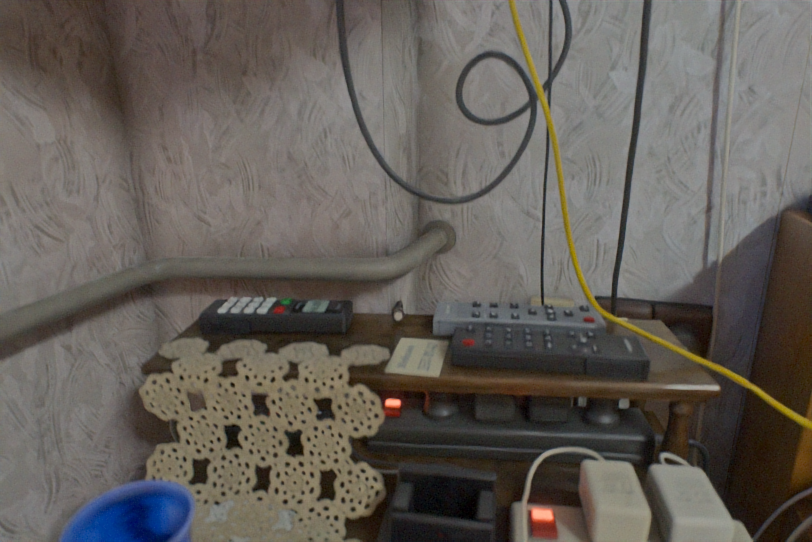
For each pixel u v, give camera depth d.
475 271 0.757
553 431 0.557
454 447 0.571
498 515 0.470
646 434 0.549
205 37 0.638
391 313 0.682
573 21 0.634
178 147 0.692
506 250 0.736
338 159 0.631
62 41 0.615
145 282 0.676
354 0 0.575
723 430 0.718
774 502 0.567
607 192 0.676
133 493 0.409
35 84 0.590
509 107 0.682
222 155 0.676
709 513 0.395
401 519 0.430
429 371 0.508
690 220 0.657
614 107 0.647
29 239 0.597
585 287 0.532
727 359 0.691
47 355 0.629
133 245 0.738
